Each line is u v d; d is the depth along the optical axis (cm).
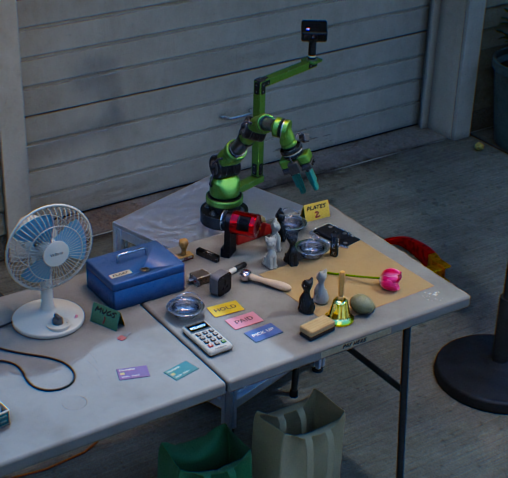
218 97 612.2
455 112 672.7
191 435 450.0
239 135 420.1
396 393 475.4
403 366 406.2
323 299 386.6
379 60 660.8
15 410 337.6
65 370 354.2
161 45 581.5
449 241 580.9
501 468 438.6
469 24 649.3
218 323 377.3
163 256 392.7
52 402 341.0
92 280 389.2
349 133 670.7
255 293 392.9
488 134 688.4
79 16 551.8
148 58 580.5
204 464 406.9
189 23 585.1
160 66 586.0
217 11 591.0
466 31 650.5
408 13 658.4
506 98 654.0
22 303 384.7
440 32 666.9
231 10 595.2
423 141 678.5
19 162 535.0
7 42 508.9
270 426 408.0
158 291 387.9
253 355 362.8
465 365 481.3
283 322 378.6
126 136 591.7
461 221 598.5
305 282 378.2
